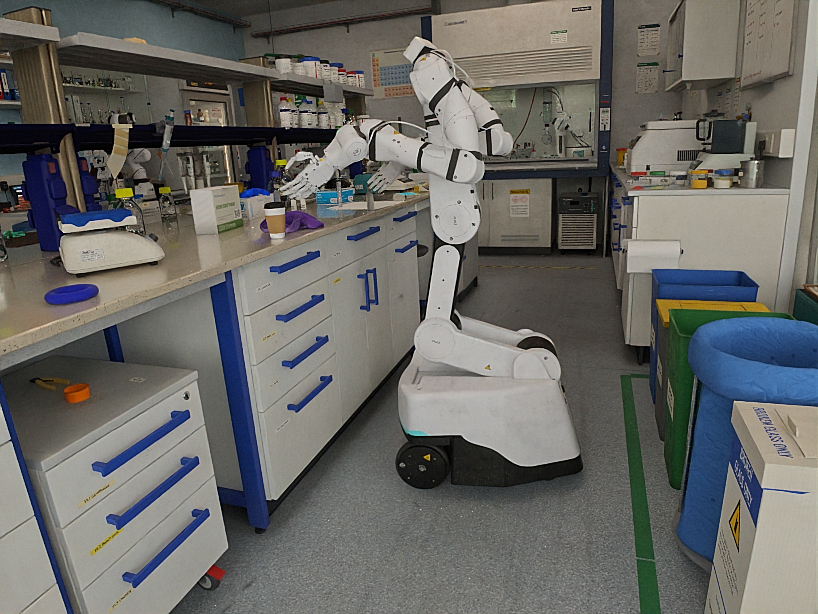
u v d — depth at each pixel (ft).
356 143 5.052
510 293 14.078
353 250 7.078
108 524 3.572
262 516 5.503
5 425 2.837
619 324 11.283
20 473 2.923
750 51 9.726
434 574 4.924
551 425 5.869
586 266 16.591
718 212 8.141
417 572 4.962
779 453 3.018
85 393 3.897
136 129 5.979
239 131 7.880
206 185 19.106
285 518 5.815
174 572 4.190
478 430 5.782
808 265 7.742
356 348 7.301
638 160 10.491
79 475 3.349
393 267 8.535
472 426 5.781
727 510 3.727
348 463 6.805
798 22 7.422
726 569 3.635
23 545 2.942
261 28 21.946
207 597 4.773
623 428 7.230
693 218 8.280
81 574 3.369
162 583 4.066
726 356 4.027
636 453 6.627
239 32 22.040
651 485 5.993
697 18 10.889
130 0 16.671
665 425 6.424
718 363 4.056
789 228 7.880
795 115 7.557
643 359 9.436
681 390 5.515
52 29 4.923
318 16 21.062
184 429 4.264
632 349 9.913
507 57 16.732
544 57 16.386
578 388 8.490
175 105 16.173
